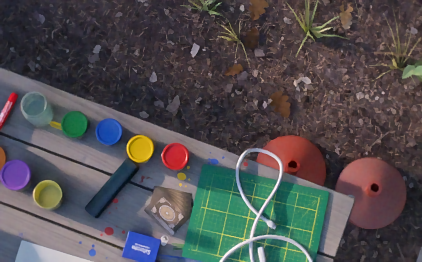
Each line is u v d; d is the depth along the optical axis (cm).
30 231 260.6
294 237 259.5
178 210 261.1
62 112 266.8
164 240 259.8
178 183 262.8
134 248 257.8
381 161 336.2
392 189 332.6
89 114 266.6
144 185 262.9
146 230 260.4
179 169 259.5
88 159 264.2
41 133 265.7
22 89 268.1
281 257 258.5
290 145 336.2
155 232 260.3
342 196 261.8
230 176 262.7
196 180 262.9
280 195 261.7
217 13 346.8
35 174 263.6
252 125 341.5
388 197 331.6
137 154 259.8
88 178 263.2
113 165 263.9
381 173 333.7
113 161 264.1
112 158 264.2
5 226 260.9
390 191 332.2
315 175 334.3
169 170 263.5
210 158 264.1
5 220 261.2
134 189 262.6
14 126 266.1
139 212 261.4
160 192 262.1
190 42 347.5
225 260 258.4
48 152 265.0
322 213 260.7
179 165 259.2
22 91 268.0
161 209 261.2
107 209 261.6
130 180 263.2
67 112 266.8
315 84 344.2
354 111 342.3
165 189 262.4
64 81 345.0
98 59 346.4
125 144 265.0
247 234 259.7
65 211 261.6
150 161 264.0
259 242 259.3
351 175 334.3
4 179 257.5
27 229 260.7
